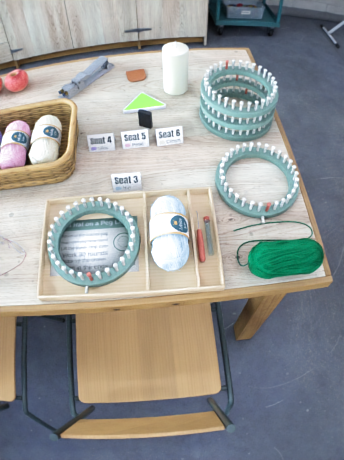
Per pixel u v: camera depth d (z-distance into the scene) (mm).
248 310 1200
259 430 1283
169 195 829
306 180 1854
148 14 2157
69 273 790
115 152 978
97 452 1243
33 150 887
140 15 2157
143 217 874
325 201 1791
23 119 1003
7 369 987
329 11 2672
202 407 1339
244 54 1201
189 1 2087
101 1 2014
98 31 2230
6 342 1029
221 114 960
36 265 821
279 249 751
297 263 744
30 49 2254
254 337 1474
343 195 1809
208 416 723
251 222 869
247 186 919
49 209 887
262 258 745
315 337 1462
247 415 1317
